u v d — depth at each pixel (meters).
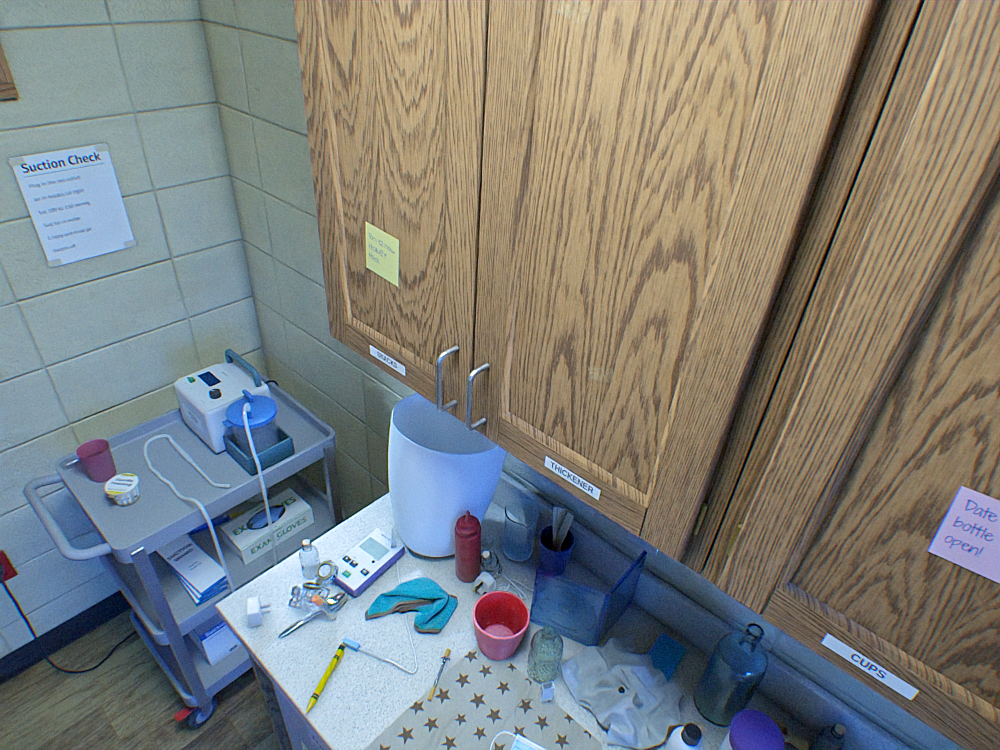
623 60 0.555
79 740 1.871
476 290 0.811
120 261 1.720
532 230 0.708
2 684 1.990
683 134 0.545
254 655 1.192
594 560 1.362
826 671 1.077
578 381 0.755
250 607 1.205
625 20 0.539
